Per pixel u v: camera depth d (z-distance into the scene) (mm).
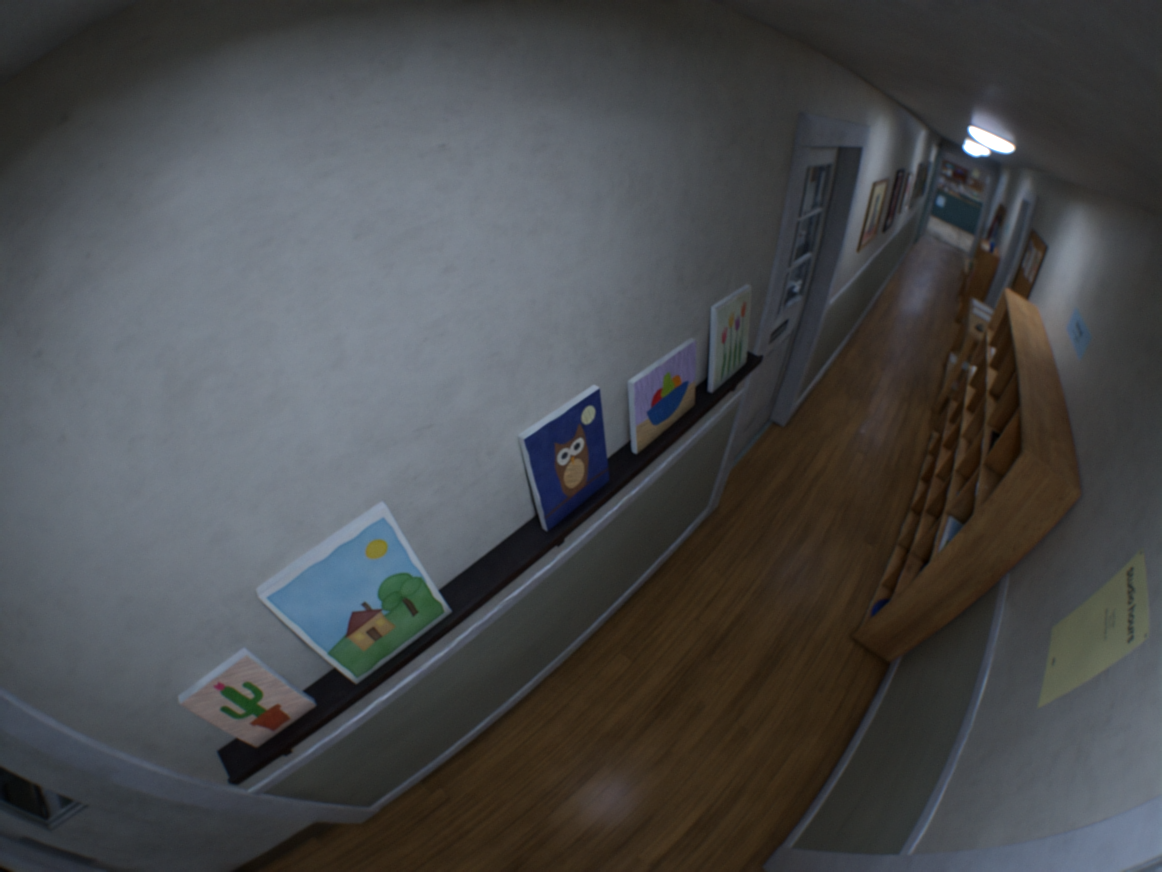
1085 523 758
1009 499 1079
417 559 820
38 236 176
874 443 3034
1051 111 401
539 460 984
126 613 405
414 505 803
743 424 2189
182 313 361
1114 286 838
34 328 210
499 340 763
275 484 559
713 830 1381
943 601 1458
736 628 2112
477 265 648
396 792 1449
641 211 854
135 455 371
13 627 220
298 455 570
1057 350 1432
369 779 1234
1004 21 185
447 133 491
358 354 574
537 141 595
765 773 1551
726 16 681
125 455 359
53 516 283
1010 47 247
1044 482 945
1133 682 266
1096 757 250
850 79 1311
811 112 1188
